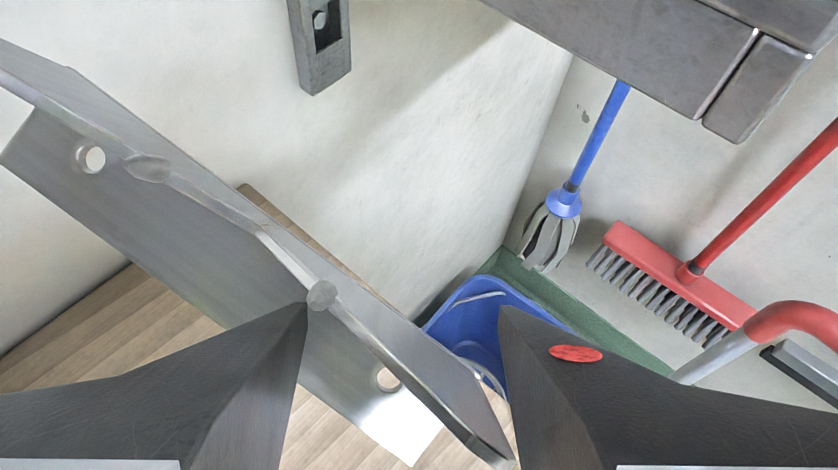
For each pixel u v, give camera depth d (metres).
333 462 0.276
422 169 0.619
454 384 0.115
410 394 0.147
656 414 0.061
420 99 0.511
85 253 0.307
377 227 0.619
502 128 0.755
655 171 0.840
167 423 0.057
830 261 0.736
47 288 0.301
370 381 0.146
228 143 0.343
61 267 0.299
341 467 0.275
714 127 0.136
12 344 0.305
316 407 0.290
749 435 0.057
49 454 0.053
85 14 0.228
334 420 0.287
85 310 0.313
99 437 0.055
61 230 0.284
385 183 0.564
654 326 1.083
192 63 0.285
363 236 0.603
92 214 0.142
